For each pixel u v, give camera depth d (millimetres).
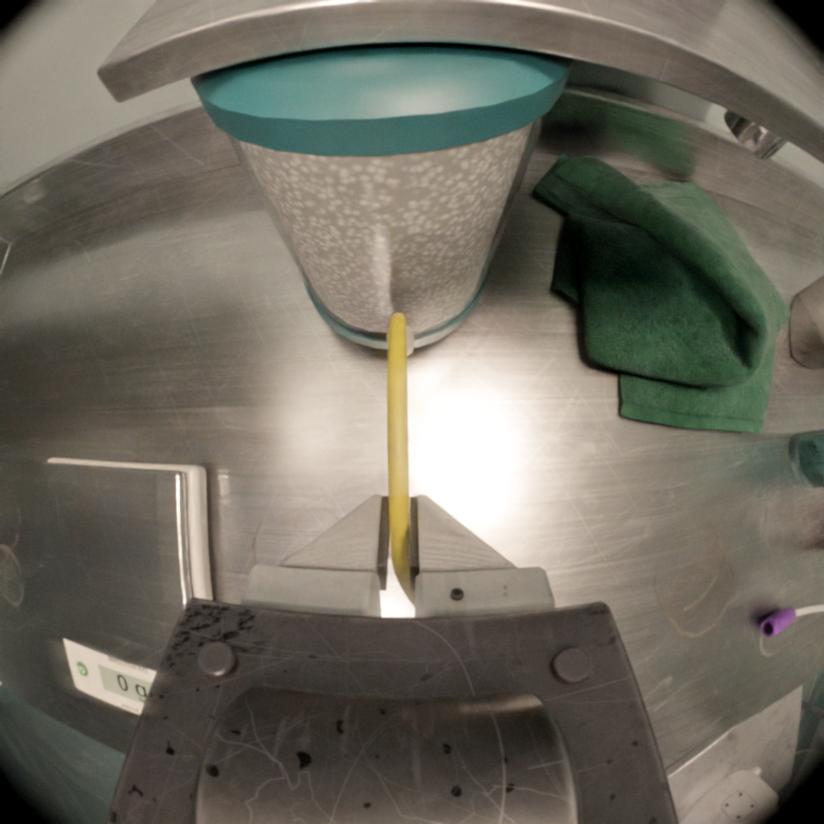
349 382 262
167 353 269
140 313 275
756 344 190
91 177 255
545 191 280
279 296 273
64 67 138
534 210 282
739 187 267
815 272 277
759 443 249
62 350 273
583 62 195
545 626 52
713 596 230
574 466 251
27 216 269
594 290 246
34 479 255
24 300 285
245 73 65
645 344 236
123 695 202
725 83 51
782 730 256
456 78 63
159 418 261
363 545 85
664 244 228
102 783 902
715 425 246
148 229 289
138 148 241
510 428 256
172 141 245
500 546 244
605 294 244
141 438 259
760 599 226
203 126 238
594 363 249
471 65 63
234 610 55
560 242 273
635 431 254
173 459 256
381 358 265
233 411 261
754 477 245
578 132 257
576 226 258
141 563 211
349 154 78
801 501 238
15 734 906
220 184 293
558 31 53
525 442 254
